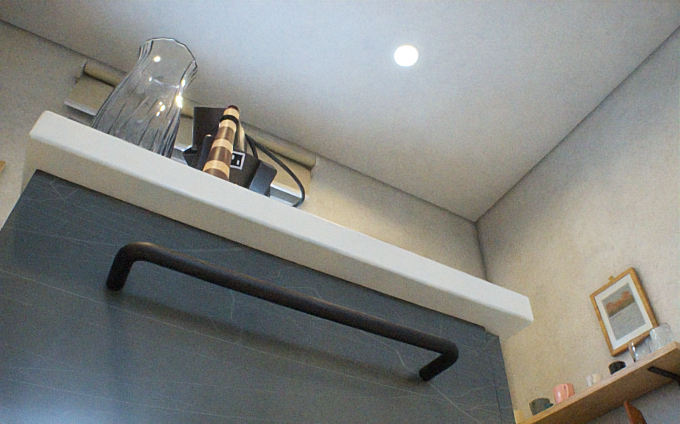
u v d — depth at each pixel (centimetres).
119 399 29.4
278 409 34.3
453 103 240.3
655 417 161.9
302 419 34.7
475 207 288.8
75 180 36.8
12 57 199.0
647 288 182.8
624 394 167.4
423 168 268.8
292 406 34.9
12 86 190.4
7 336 28.2
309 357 38.1
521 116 244.9
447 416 41.1
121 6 205.9
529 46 218.6
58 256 32.9
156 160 38.3
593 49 218.5
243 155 55.9
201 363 33.5
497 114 244.3
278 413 34.1
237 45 219.6
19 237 32.2
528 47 218.9
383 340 42.8
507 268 257.8
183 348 33.6
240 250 41.1
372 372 40.1
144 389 30.5
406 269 45.0
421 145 258.1
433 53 222.1
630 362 178.0
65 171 36.2
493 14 208.6
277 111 244.1
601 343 192.3
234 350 35.4
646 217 194.0
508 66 225.8
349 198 252.9
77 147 35.3
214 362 34.1
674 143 193.3
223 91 236.1
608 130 227.7
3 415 25.7
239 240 41.4
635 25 209.7
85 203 36.4
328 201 243.7
